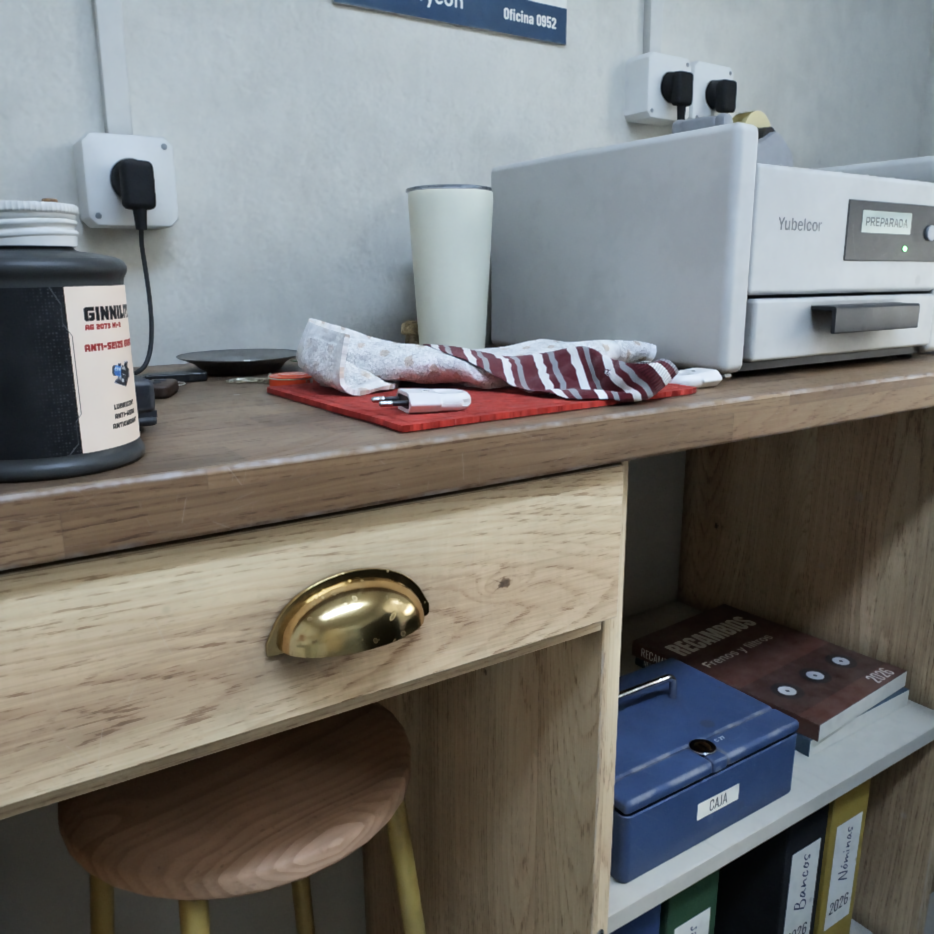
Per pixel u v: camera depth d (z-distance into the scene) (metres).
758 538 1.223
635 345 0.712
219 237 0.872
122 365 0.400
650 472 1.283
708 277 0.692
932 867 1.070
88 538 0.375
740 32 1.234
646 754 0.790
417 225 0.809
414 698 0.914
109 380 0.391
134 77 0.797
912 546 1.025
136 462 0.412
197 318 0.877
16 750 0.387
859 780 0.909
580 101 1.096
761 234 0.687
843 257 0.756
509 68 1.026
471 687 0.804
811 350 0.750
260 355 0.833
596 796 0.660
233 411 0.563
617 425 0.547
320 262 0.940
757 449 1.203
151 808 0.645
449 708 0.848
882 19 1.416
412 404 0.511
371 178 0.954
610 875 0.751
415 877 0.741
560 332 0.864
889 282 0.806
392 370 0.620
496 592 0.533
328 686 0.477
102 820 0.631
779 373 0.754
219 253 0.876
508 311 0.936
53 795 0.421
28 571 0.375
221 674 0.438
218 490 0.405
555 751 0.699
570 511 0.556
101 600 0.396
